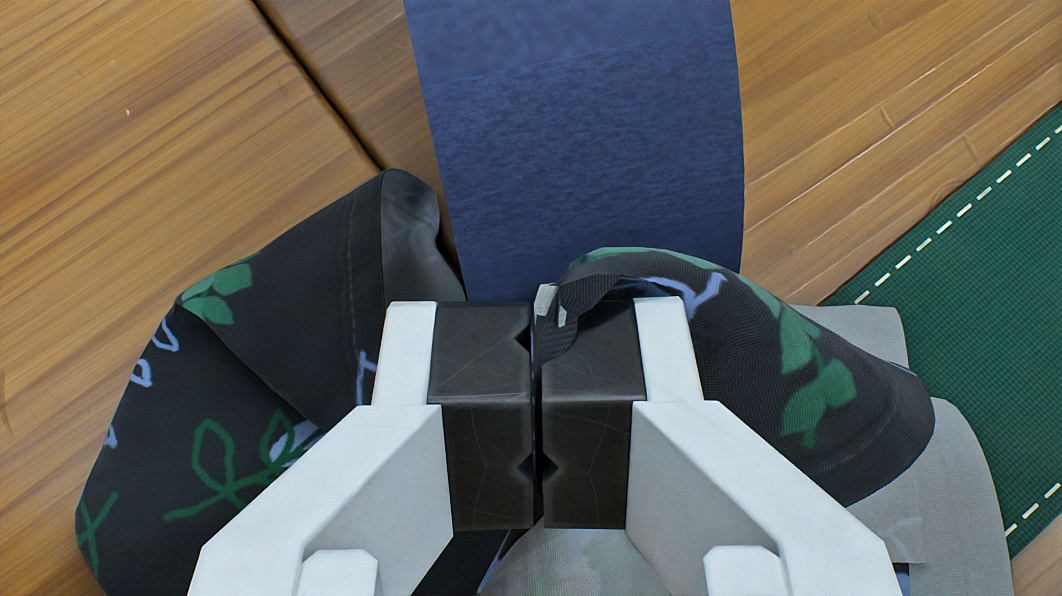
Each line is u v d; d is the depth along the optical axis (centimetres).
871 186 23.0
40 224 23.6
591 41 12.3
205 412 21.1
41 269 23.2
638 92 12.5
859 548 7.7
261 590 7.6
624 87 12.5
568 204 13.1
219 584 7.6
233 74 24.6
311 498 8.3
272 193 23.6
